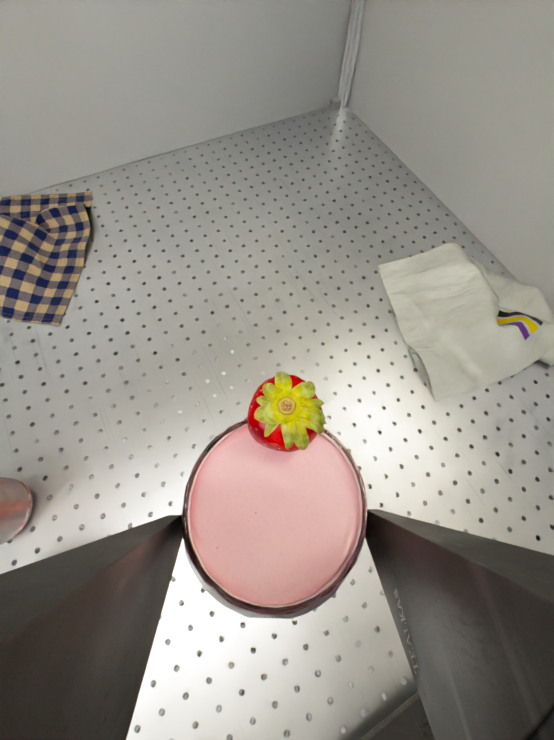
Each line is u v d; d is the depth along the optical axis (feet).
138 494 1.222
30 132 1.599
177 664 1.026
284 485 0.390
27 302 1.519
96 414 1.357
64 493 1.211
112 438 1.300
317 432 0.380
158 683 1.005
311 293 1.626
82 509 1.192
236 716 0.983
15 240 1.533
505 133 1.457
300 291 1.628
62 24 1.352
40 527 1.162
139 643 0.260
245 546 0.352
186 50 1.631
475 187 1.702
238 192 1.891
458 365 1.475
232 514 0.368
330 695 1.012
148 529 0.313
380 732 0.919
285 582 0.338
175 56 1.629
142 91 1.684
